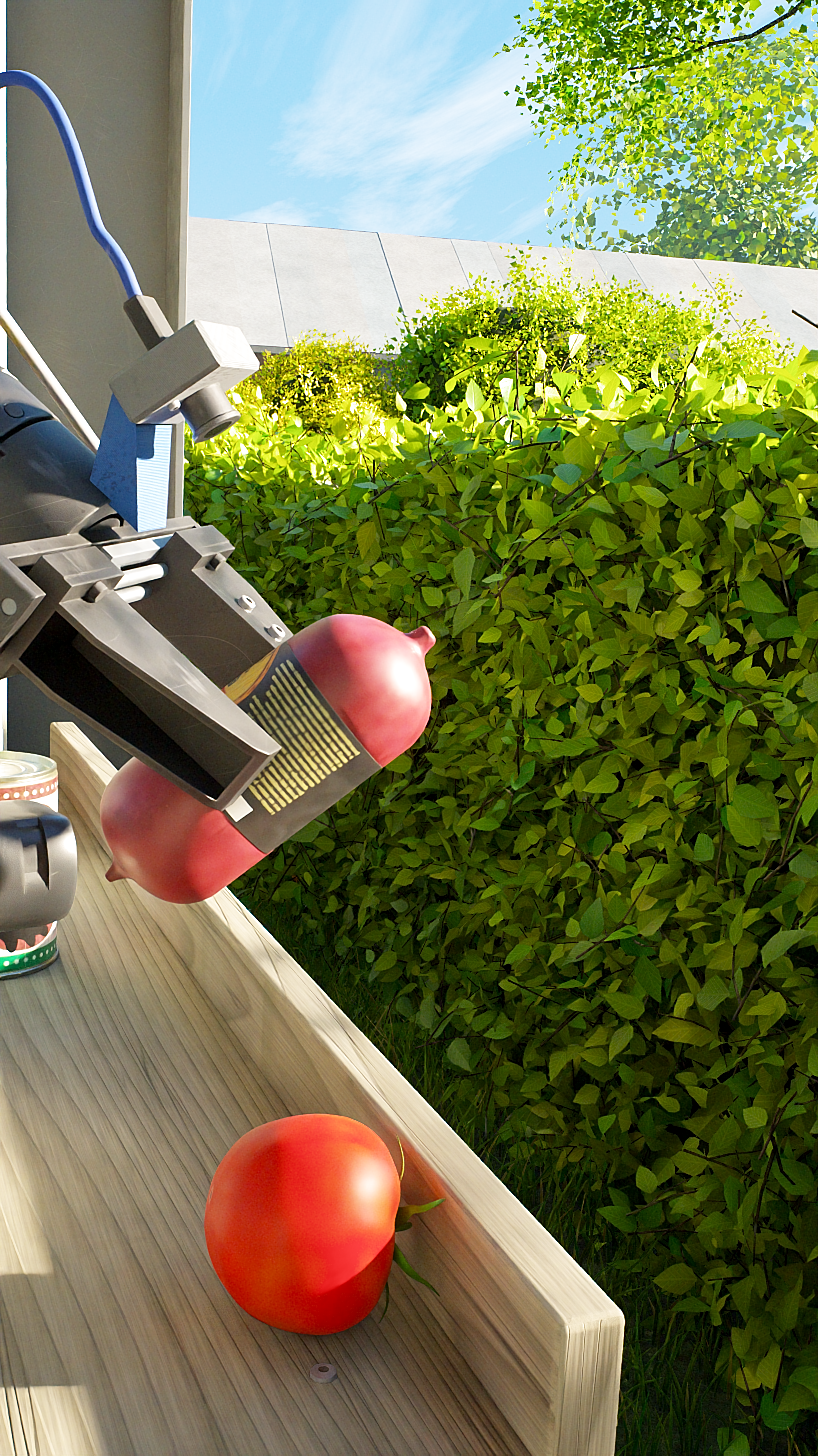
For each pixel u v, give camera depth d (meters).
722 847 1.727
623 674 1.962
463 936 2.492
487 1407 0.394
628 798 1.958
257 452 3.696
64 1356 0.409
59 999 0.688
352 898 2.929
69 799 1.107
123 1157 0.530
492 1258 0.393
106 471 0.451
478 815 2.301
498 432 2.331
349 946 2.825
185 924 0.738
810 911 1.516
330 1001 0.575
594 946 1.824
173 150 1.827
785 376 1.737
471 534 2.183
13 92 1.777
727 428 1.668
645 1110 1.912
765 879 1.538
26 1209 0.489
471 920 2.413
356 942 2.975
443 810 2.392
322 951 2.961
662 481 1.803
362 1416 0.388
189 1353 0.413
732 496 1.728
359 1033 0.542
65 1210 0.490
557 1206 1.967
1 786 0.694
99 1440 0.374
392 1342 0.423
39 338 1.839
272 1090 0.595
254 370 0.459
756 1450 1.544
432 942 2.545
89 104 1.811
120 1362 0.407
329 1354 0.415
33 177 1.802
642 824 1.760
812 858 1.471
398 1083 0.498
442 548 2.418
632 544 1.847
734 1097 1.703
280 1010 0.580
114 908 0.838
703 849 1.673
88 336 1.860
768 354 14.219
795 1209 1.596
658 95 14.571
